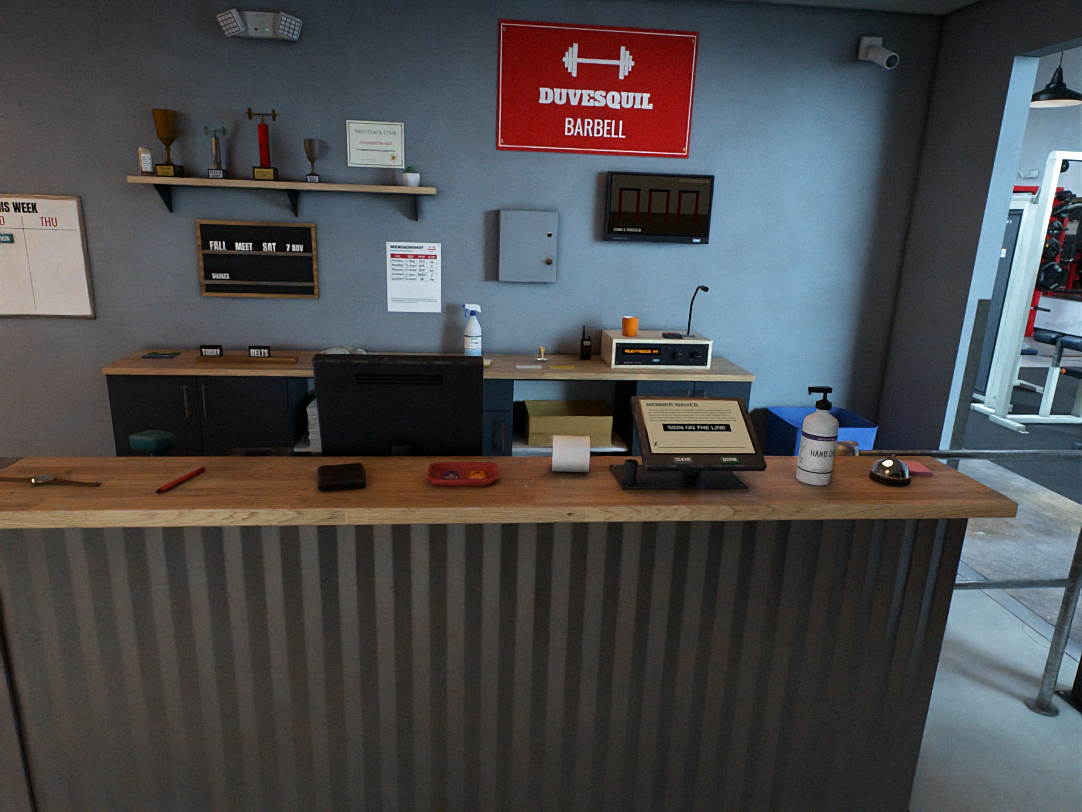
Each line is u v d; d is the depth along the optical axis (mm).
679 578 1591
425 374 1646
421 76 3466
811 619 1660
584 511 1387
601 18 3478
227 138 3452
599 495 1443
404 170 3573
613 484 1504
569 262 3778
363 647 1552
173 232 3540
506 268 3672
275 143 3480
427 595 1532
